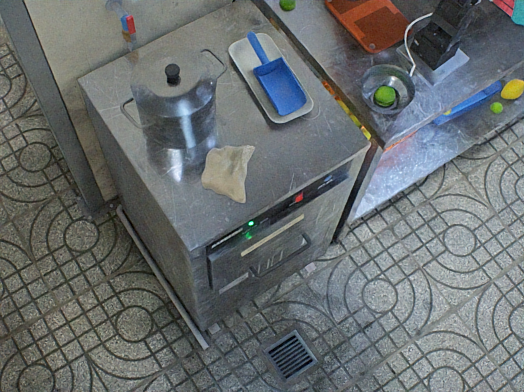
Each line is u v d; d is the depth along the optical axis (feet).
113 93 5.353
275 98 5.362
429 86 5.752
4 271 7.788
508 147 8.801
